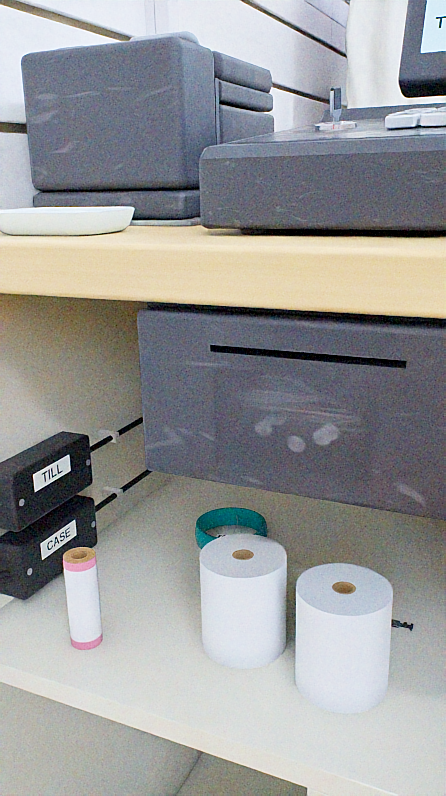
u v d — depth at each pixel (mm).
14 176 617
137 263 381
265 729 479
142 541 734
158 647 566
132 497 813
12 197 618
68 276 403
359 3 1098
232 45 980
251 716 491
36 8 637
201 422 392
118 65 518
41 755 703
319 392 357
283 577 537
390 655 551
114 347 746
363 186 376
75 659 554
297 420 367
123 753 857
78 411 699
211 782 1031
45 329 640
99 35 707
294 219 397
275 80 1134
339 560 690
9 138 607
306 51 1250
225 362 375
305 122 1284
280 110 1167
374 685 491
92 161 549
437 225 366
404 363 346
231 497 833
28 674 540
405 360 335
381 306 332
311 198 389
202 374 383
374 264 328
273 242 367
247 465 387
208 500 826
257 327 362
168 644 569
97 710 518
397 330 333
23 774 679
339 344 346
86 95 535
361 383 347
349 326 342
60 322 659
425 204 365
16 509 579
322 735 473
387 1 1075
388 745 463
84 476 661
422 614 602
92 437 726
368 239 374
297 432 369
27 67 550
